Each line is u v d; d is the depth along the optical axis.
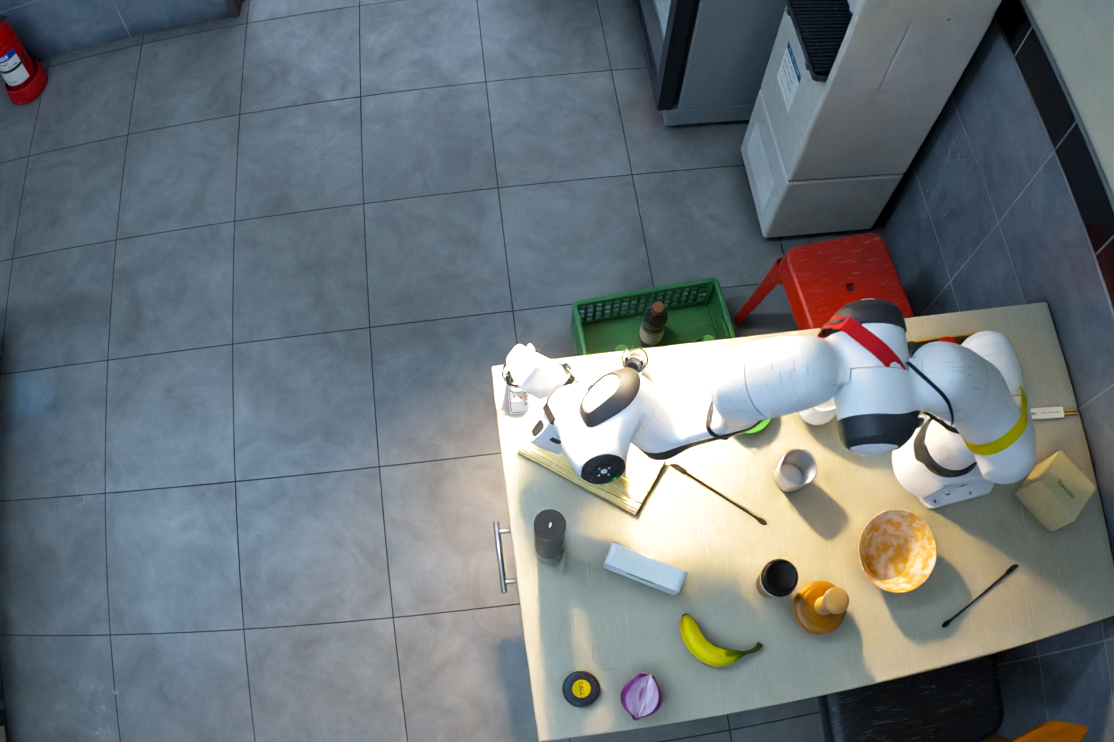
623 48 3.035
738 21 2.455
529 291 2.700
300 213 2.771
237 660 2.290
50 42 2.918
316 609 2.352
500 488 2.490
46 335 2.598
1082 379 1.815
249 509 2.440
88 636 2.281
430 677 2.302
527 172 2.844
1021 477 1.410
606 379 1.494
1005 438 1.376
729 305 2.706
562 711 1.593
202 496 2.446
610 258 2.747
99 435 2.493
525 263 2.732
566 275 2.722
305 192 2.798
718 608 1.669
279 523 2.430
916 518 1.677
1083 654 1.831
